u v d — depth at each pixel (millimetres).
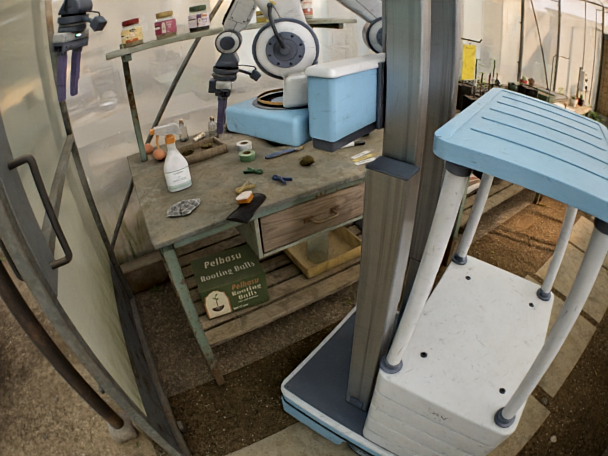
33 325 724
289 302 1419
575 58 2945
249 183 1111
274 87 1733
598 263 323
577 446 865
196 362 1445
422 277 539
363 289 735
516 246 1975
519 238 2039
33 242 457
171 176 1060
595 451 803
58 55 483
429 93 684
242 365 1436
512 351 709
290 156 1266
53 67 994
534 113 542
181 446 1069
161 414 1109
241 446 1119
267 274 1561
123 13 1141
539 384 1180
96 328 796
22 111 581
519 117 507
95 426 1128
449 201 445
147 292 1812
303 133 530
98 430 1115
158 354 1473
